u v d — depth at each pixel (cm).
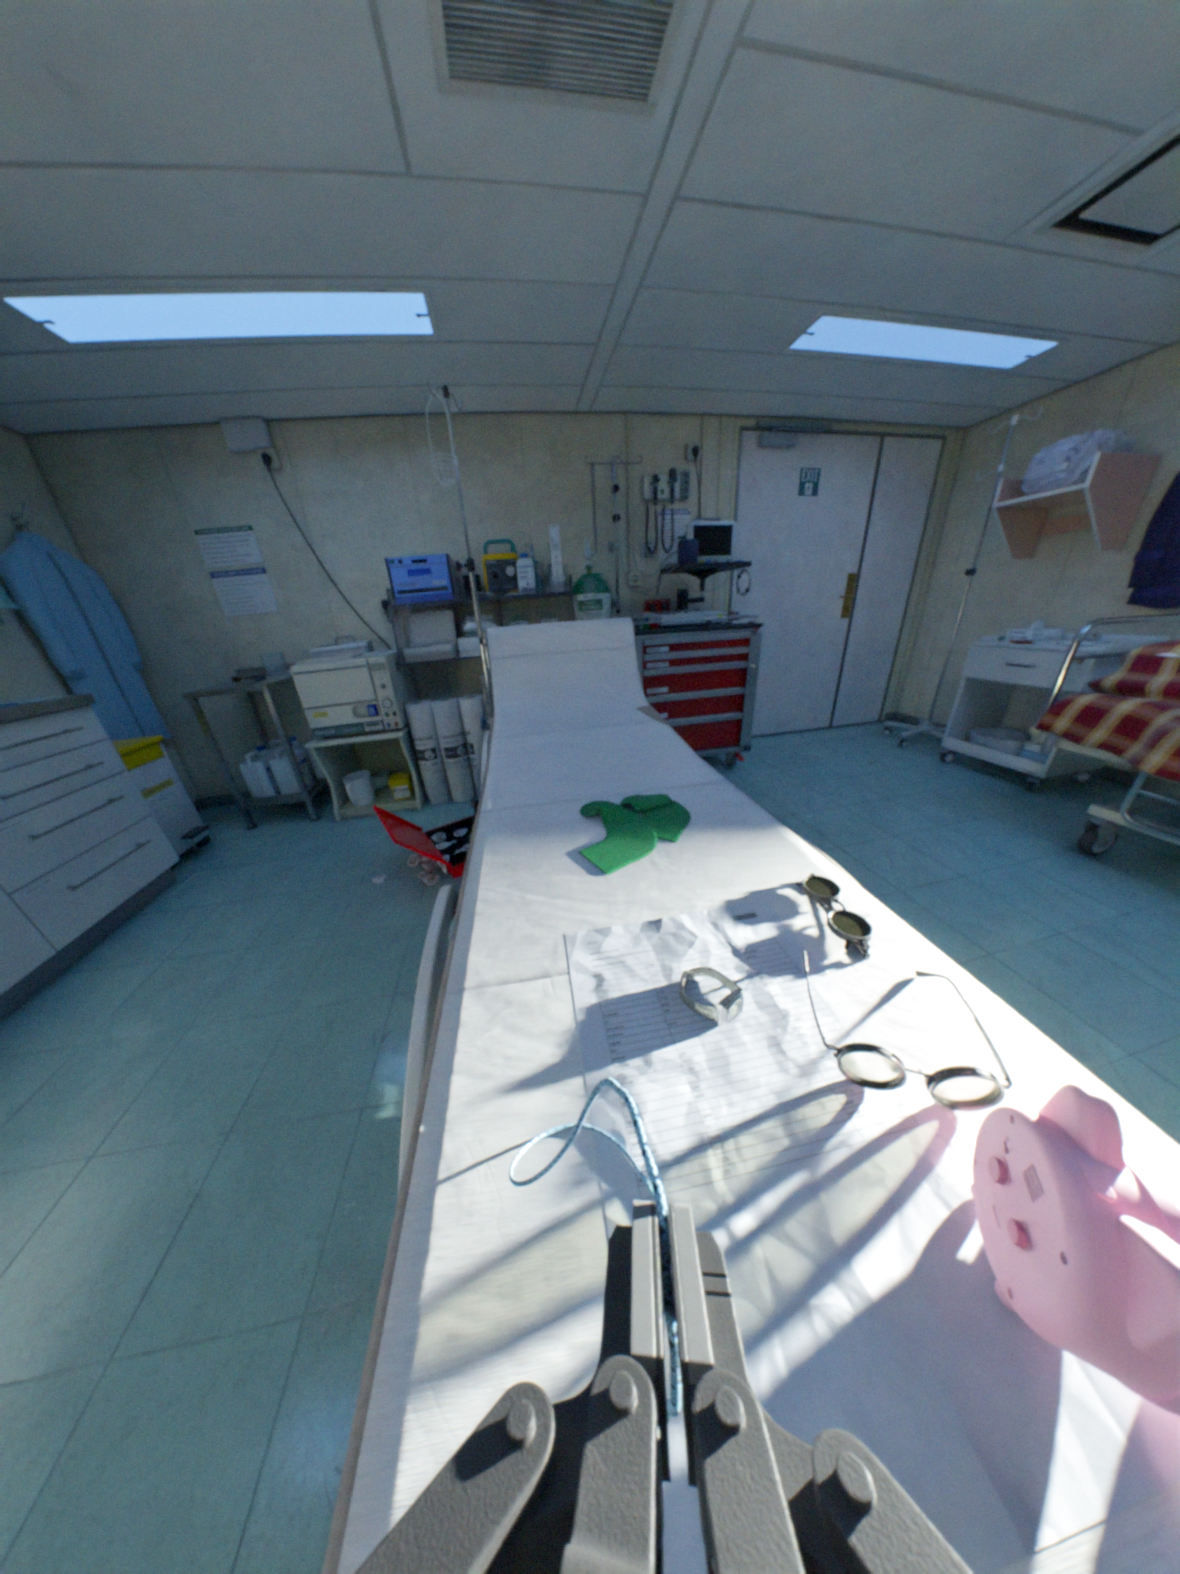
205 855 184.9
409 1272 23.5
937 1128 28.2
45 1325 53.2
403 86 66.8
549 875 62.6
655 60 65.9
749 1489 5.1
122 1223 63.9
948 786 198.4
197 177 77.3
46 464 164.8
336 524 196.0
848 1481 5.1
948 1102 29.4
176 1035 97.8
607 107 71.9
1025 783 194.7
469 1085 34.1
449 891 67.8
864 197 92.0
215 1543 38.5
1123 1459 15.8
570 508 212.6
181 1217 64.6
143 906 149.8
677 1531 15.5
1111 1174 17.8
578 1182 27.3
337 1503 16.7
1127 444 157.2
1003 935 109.2
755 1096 31.6
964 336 145.4
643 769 100.8
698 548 205.8
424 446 189.6
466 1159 29.0
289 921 137.8
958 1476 16.0
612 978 43.9
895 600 269.4
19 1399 47.2
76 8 53.3
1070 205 93.9
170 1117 79.7
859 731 290.6
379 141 74.9
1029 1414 17.1
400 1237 25.0
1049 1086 29.8
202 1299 55.7
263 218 87.3
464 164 80.5
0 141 67.0
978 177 87.4
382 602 209.3
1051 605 204.2
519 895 58.5
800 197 91.7
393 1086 84.8
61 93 62.0
